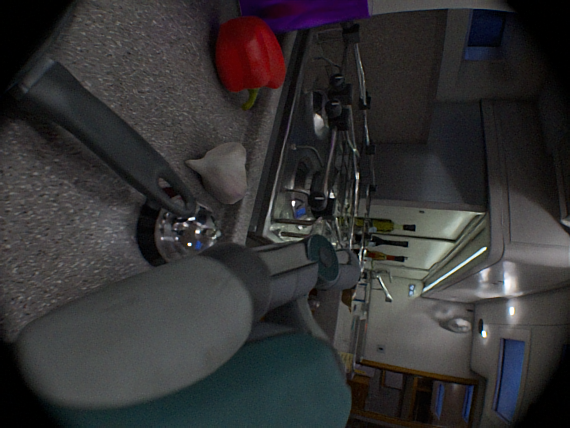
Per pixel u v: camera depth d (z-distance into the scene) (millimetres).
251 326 58
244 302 53
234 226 338
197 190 304
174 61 253
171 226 232
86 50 173
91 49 176
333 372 55
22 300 149
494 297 1963
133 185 179
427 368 2666
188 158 287
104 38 184
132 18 202
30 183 151
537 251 877
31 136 148
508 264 974
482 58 1008
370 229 1210
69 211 178
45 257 163
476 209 1027
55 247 170
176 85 260
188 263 54
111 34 188
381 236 1624
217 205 340
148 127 235
